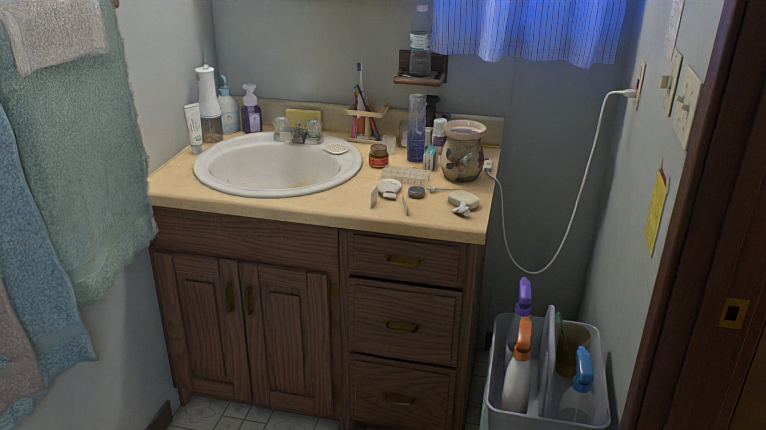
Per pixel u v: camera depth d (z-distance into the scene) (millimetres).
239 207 1649
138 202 1559
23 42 1152
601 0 1629
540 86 1911
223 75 2012
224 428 2033
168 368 2017
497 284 2251
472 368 2264
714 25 983
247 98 2029
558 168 2012
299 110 2071
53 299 1297
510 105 1956
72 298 1298
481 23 1781
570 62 1746
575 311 2230
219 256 1773
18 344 1177
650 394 1146
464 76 1948
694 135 968
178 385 2016
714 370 1095
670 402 1144
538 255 2164
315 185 1714
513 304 2273
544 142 1985
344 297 1741
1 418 1214
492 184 1757
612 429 1410
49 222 1274
